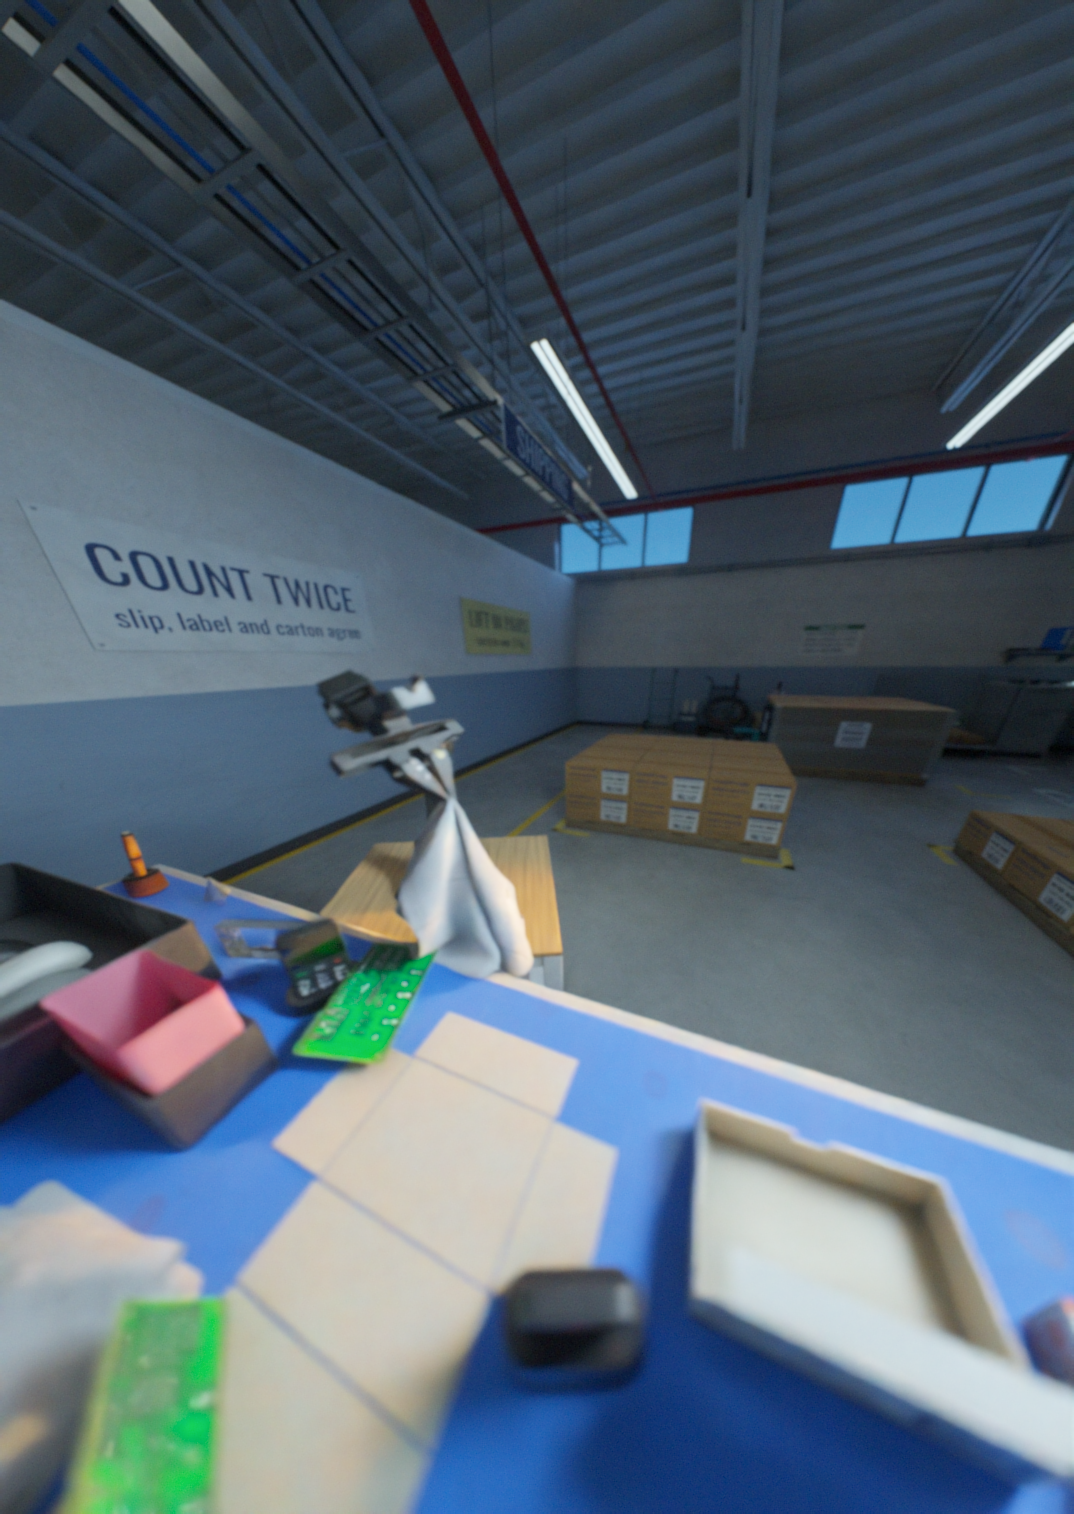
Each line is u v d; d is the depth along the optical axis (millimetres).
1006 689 4019
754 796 1994
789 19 1530
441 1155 303
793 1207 273
